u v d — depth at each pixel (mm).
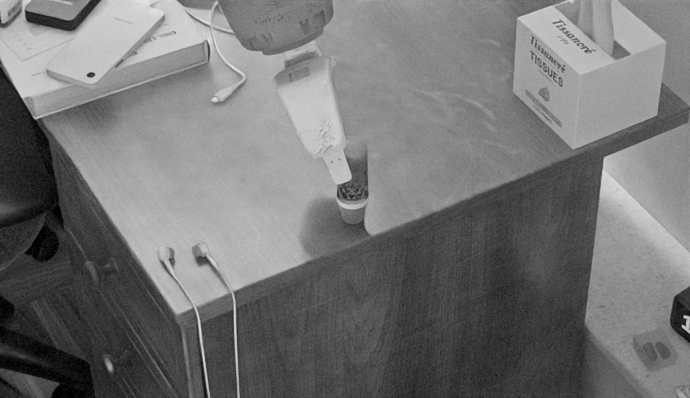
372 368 1788
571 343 1962
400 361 1806
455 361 1860
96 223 1768
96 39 1828
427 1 1942
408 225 1659
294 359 1710
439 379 1865
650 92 1748
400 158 1730
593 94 1700
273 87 1823
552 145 1742
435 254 1726
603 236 2099
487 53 1864
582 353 2064
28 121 2320
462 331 1832
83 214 1811
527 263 1819
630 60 1698
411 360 1815
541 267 1837
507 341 1889
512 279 1822
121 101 1810
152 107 1801
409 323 1774
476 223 1730
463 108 1791
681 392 1895
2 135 2267
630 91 1729
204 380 1660
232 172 1718
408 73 1839
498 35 1890
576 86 1685
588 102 1703
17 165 2221
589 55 1694
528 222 1776
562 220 1805
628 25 1733
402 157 1731
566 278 1875
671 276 2042
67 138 1764
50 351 2387
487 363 1895
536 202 1762
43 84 1784
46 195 1969
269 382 1711
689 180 2018
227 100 1808
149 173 1719
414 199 1682
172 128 1773
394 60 1857
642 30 1727
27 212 1952
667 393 1897
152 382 1796
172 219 1665
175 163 1730
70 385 2386
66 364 2379
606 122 1739
